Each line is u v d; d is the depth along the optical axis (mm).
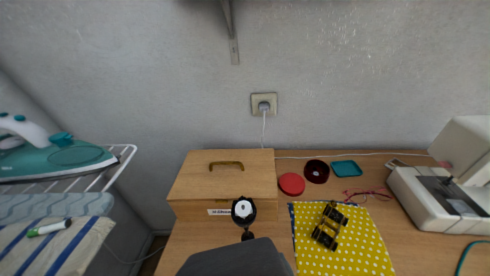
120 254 958
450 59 486
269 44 476
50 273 288
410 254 419
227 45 482
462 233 443
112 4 445
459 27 444
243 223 358
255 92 561
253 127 645
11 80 579
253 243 63
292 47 478
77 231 330
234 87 554
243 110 603
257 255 52
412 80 520
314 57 491
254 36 466
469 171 362
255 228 473
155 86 566
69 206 376
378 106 572
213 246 447
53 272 290
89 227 337
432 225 429
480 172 350
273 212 457
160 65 525
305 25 447
